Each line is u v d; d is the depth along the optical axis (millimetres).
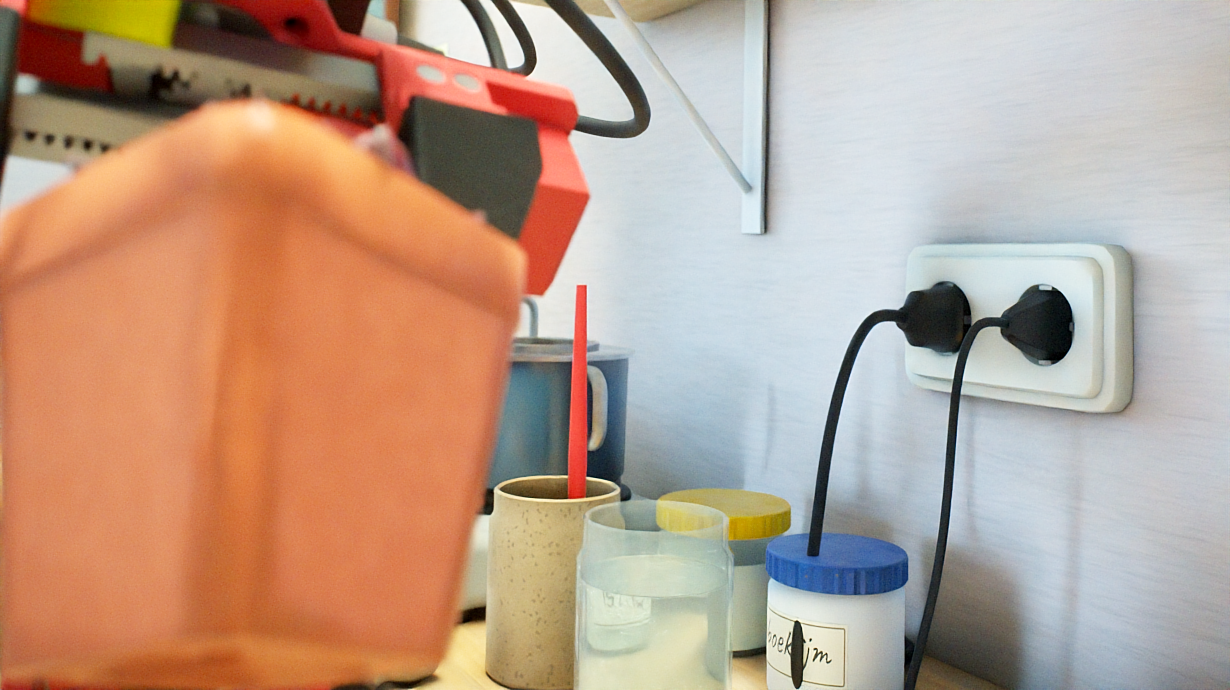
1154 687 554
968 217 669
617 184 1039
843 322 762
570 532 603
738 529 663
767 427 830
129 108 202
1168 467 551
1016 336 576
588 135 1092
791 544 619
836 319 768
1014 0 644
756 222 838
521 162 207
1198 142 544
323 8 224
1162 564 552
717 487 883
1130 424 570
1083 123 601
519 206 201
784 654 587
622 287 1024
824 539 633
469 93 230
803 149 805
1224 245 531
